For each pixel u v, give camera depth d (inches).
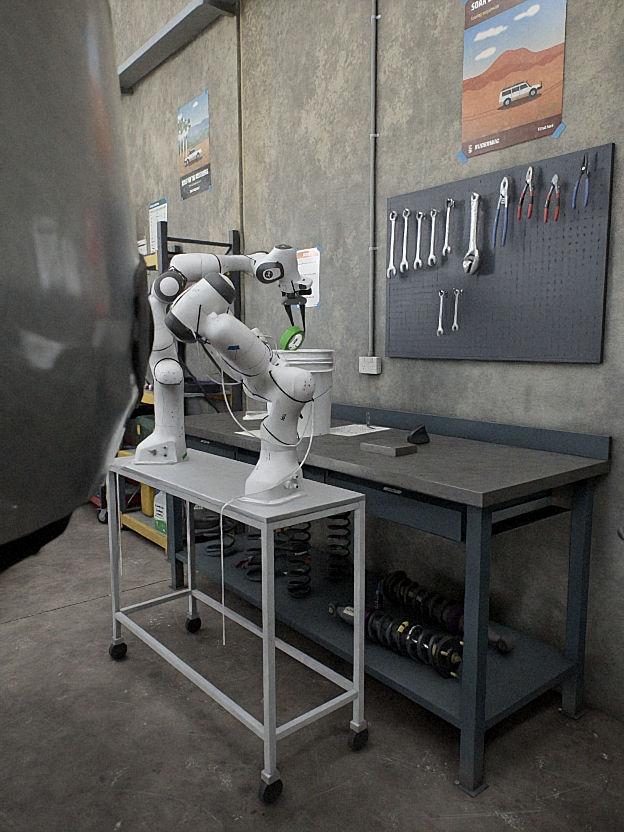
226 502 70.27
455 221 96.51
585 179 80.05
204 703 87.34
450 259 97.85
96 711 85.51
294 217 129.24
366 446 86.86
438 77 97.79
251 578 111.23
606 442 80.20
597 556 83.70
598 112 78.85
